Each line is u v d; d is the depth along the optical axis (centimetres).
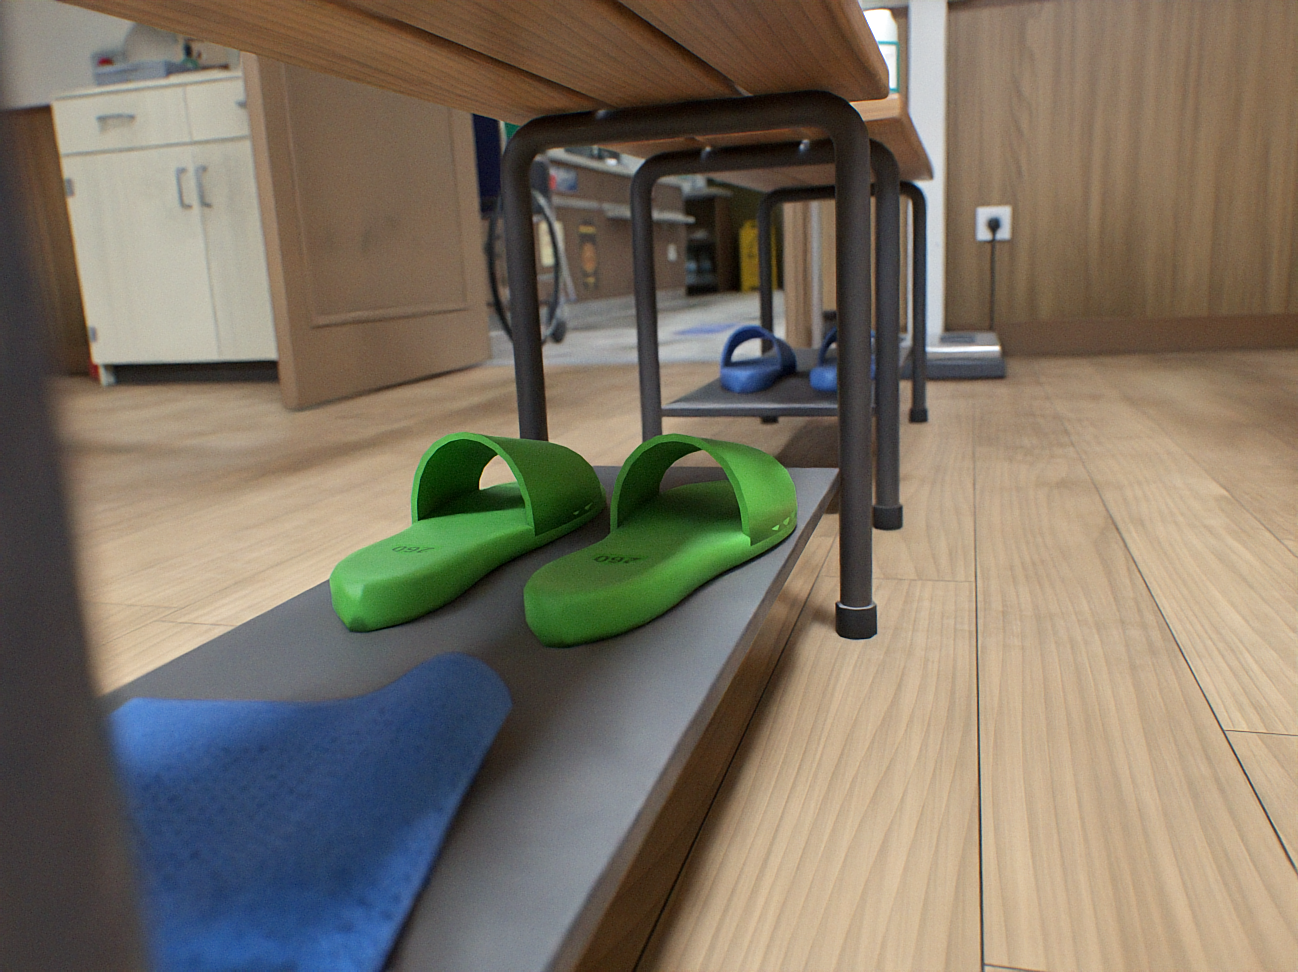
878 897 47.8
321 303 241.1
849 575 79.3
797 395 120.7
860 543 78.5
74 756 8.4
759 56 60.7
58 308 370.9
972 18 268.3
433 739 29.9
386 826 26.1
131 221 304.4
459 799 29.0
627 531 56.2
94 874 8.6
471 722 31.8
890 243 104.8
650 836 53.9
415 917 26.2
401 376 276.9
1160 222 266.0
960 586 91.2
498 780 33.0
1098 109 264.5
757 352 327.3
